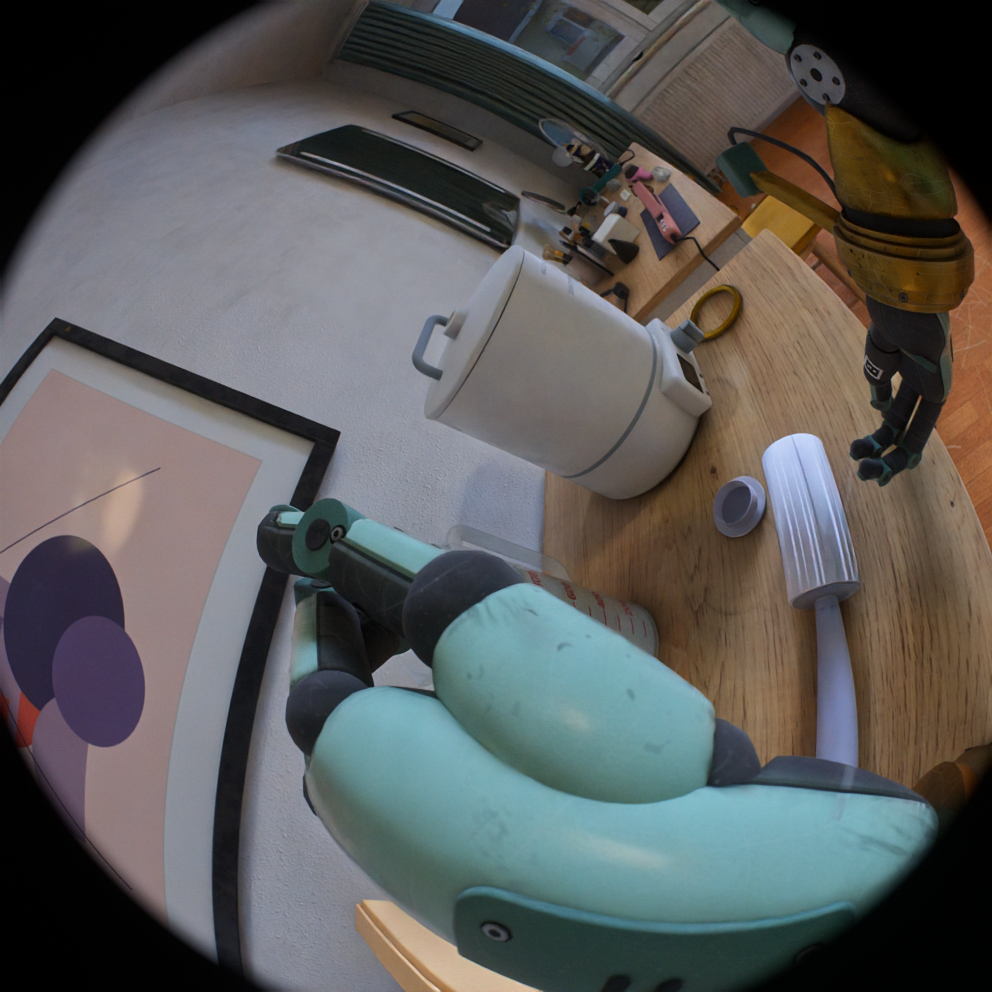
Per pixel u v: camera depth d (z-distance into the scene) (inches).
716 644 10.53
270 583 13.46
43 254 10.52
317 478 16.44
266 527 2.89
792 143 49.31
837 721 5.61
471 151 57.14
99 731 7.18
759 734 8.04
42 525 8.46
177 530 12.35
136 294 14.95
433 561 2.19
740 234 23.16
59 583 8.33
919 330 3.56
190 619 11.33
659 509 14.83
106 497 10.85
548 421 12.66
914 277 2.88
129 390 12.88
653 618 13.14
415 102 62.35
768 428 11.34
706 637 10.94
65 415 10.38
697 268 26.30
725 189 68.43
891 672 5.66
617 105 55.21
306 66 45.92
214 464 14.31
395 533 2.49
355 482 18.33
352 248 26.31
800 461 8.27
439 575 2.06
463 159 52.02
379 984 6.94
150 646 9.96
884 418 7.20
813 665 7.60
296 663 2.16
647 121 60.07
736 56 39.68
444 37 43.13
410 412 22.00
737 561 10.97
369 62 47.56
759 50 35.93
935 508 5.80
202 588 12.09
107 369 12.37
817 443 8.40
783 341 11.47
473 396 11.96
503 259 12.70
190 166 21.15
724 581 11.14
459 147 55.73
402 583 2.17
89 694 7.56
